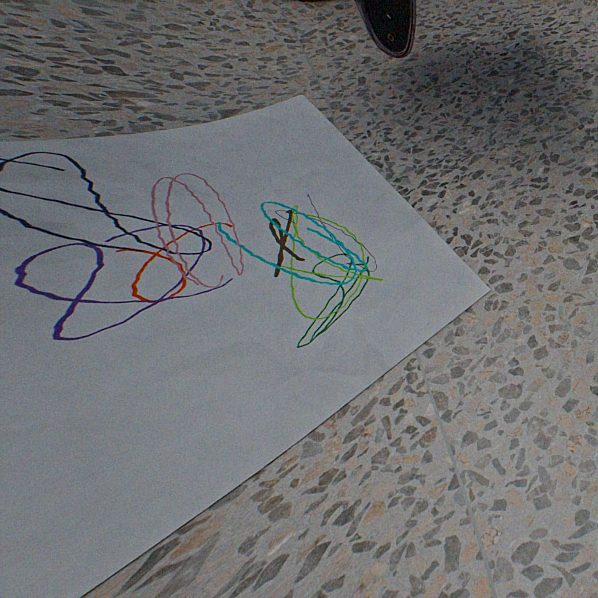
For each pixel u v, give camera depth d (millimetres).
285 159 344
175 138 353
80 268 294
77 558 220
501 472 216
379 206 313
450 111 366
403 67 402
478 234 296
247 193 326
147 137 352
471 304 265
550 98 367
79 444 242
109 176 332
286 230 306
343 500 215
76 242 304
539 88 375
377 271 283
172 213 316
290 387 245
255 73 398
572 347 248
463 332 257
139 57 396
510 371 243
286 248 298
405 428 230
